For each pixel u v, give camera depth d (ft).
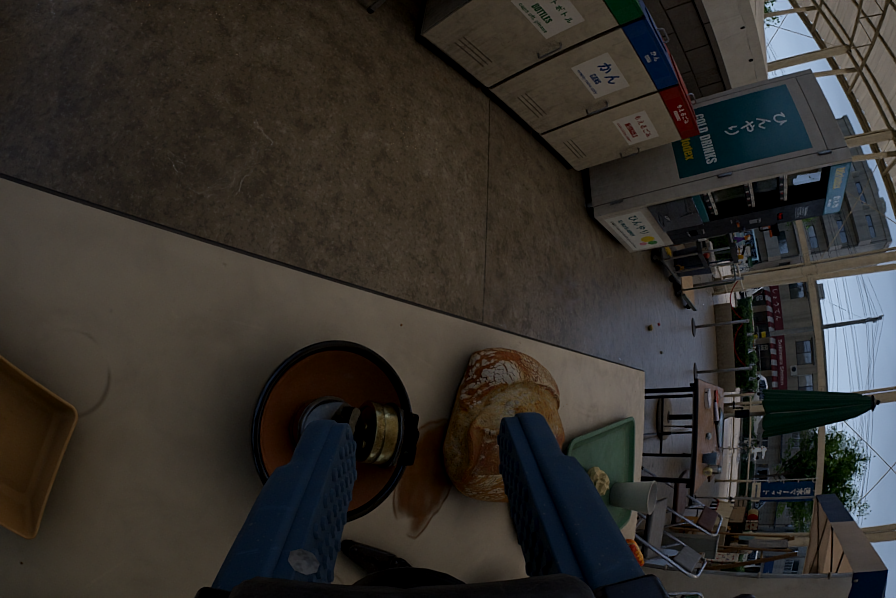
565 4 4.204
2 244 0.541
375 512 1.208
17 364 0.552
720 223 7.696
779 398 8.712
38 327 0.603
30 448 0.536
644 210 7.734
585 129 6.741
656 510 6.219
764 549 8.462
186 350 0.879
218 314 0.955
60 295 0.652
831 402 7.485
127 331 0.772
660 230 8.507
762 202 6.810
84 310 0.696
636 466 3.043
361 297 1.301
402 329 1.408
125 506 0.683
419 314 1.475
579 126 6.686
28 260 0.594
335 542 0.228
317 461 0.249
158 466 0.771
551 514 0.194
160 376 0.819
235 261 1.006
